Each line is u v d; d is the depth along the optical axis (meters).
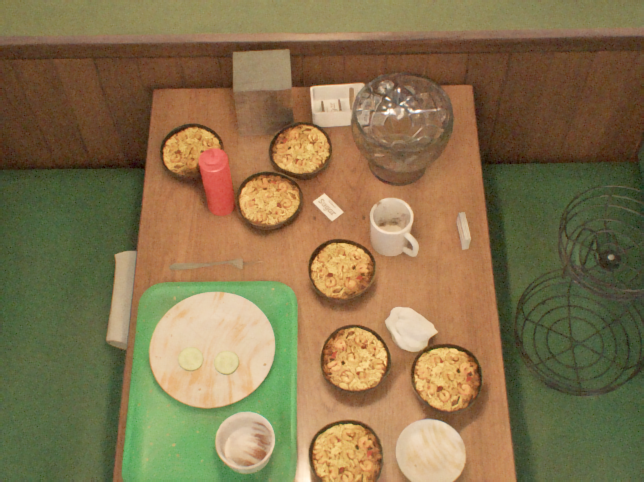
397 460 1.603
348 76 2.065
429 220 1.885
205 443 1.657
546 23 1.935
